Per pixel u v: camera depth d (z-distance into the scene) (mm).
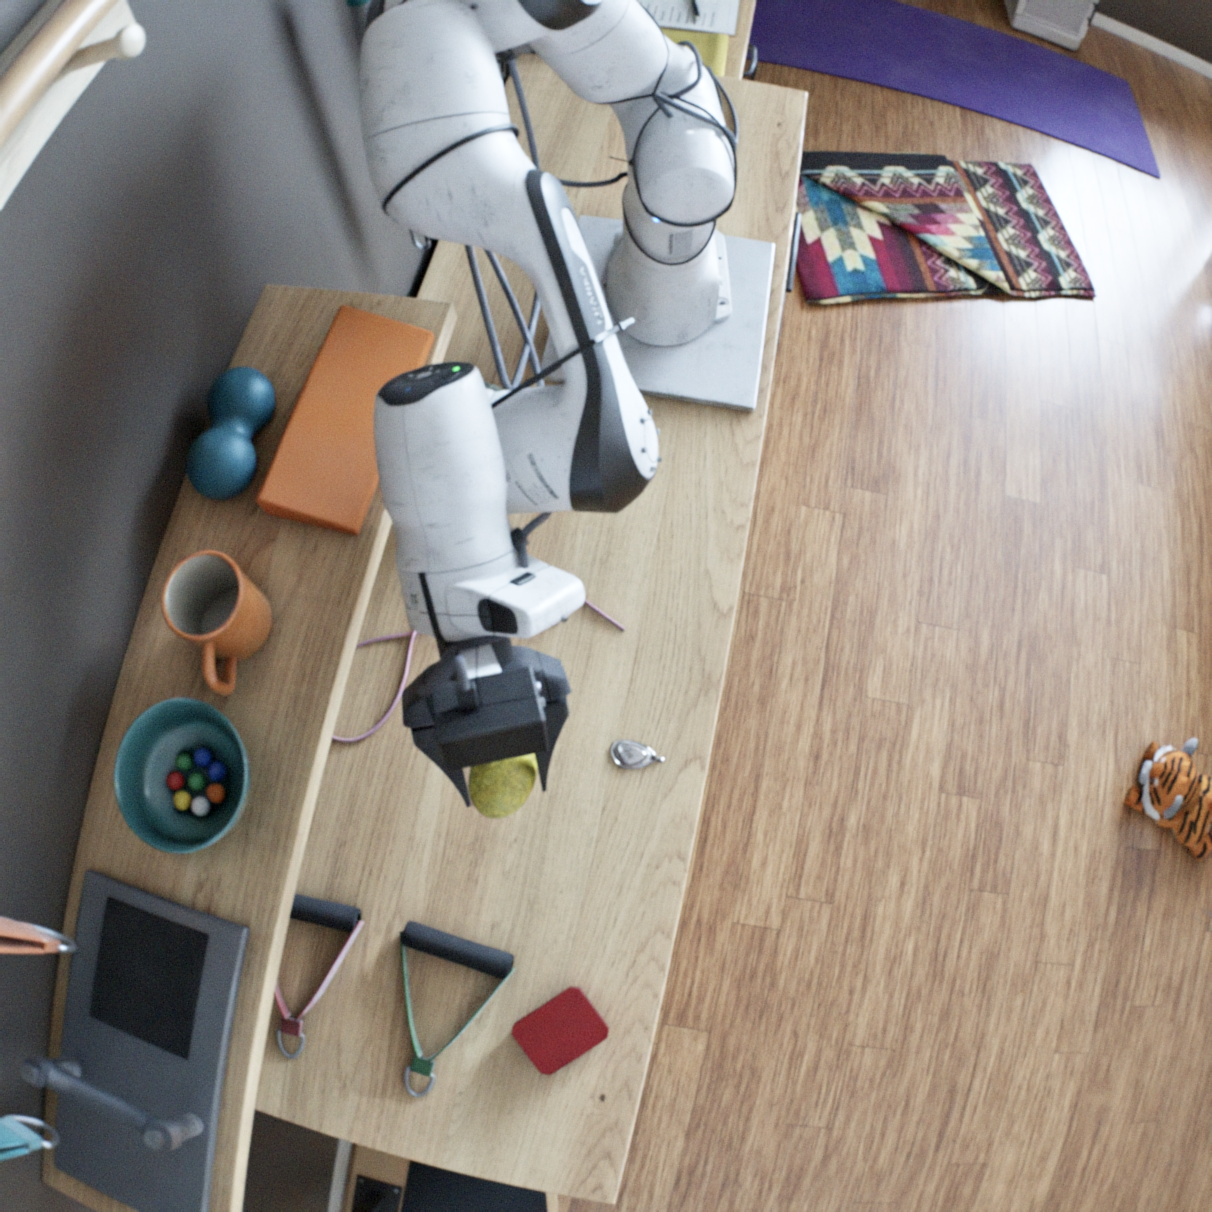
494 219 610
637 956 998
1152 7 2574
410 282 1267
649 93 872
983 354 2244
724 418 1196
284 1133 1293
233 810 678
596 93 803
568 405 658
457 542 626
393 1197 1631
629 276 1132
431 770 1063
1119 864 1848
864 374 2221
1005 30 2727
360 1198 1627
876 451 2156
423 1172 1655
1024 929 1815
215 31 601
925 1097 1709
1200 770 1906
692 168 843
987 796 1907
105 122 514
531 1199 1638
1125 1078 1685
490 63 594
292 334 827
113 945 645
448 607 634
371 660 1103
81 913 654
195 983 638
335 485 756
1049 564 2067
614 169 1333
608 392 652
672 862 1030
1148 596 2041
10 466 531
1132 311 2305
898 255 2315
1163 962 1769
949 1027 1756
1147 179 2494
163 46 541
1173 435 2180
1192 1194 1556
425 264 1311
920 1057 1738
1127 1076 1687
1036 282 2300
